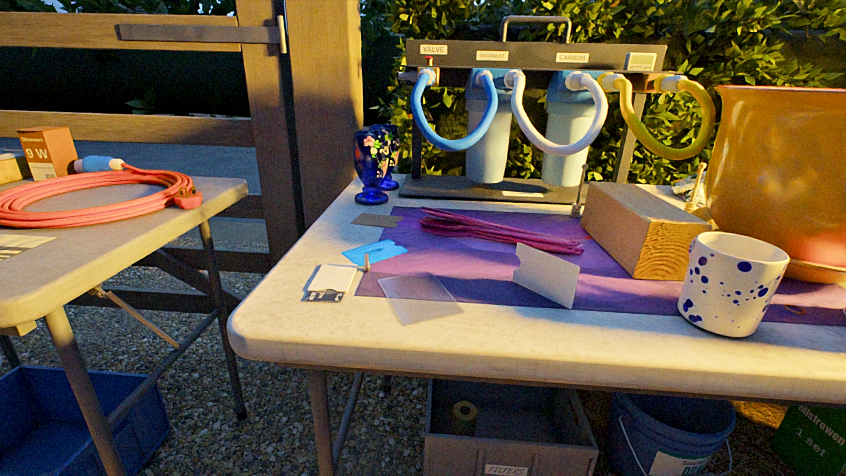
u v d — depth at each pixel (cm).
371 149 78.1
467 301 48.6
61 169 93.0
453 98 124.6
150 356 143.7
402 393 129.8
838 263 53.1
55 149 91.4
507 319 45.4
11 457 103.3
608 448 106.7
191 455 107.3
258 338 41.7
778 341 42.8
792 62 105.5
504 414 120.5
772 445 113.0
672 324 45.3
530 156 121.6
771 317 47.0
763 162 52.4
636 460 92.0
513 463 91.5
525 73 88.5
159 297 143.4
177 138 119.9
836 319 47.0
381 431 115.7
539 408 121.3
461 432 99.1
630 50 85.1
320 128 111.5
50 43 109.7
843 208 47.8
